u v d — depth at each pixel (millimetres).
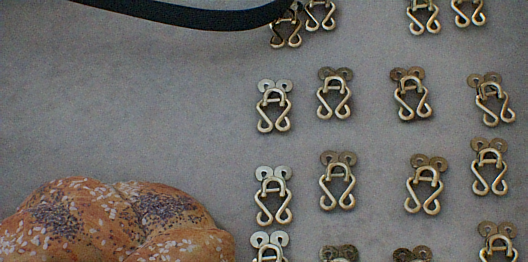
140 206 398
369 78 462
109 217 390
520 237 413
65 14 491
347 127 447
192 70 468
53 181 405
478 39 474
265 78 464
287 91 458
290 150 441
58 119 454
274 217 422
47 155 443
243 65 469
